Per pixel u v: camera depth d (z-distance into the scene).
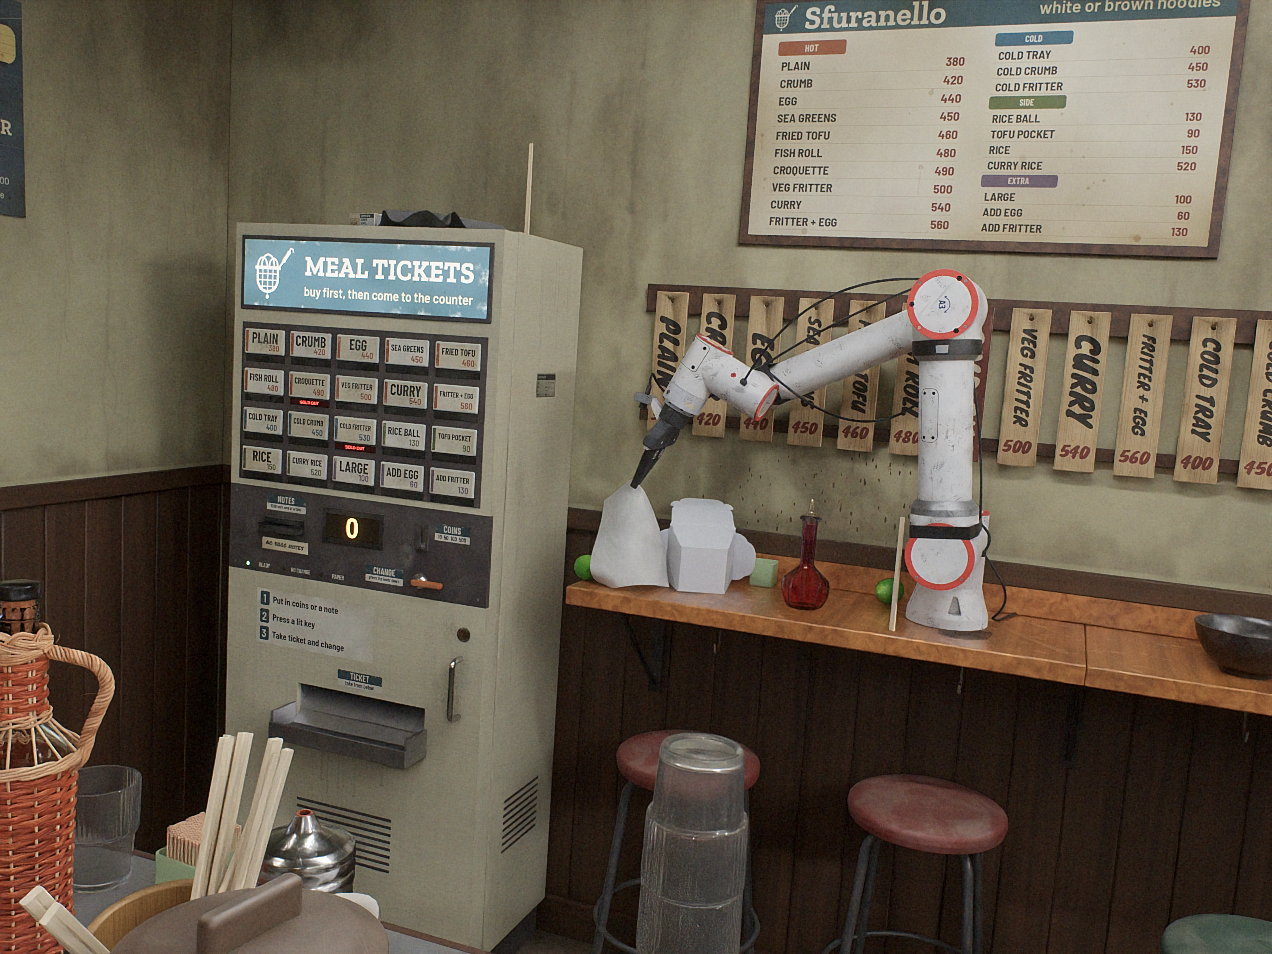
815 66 2.225
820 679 2.347
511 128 2.496
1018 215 2.111
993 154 2.118
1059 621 2.143
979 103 2.119
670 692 2.474
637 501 2.177
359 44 2.621
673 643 2.461
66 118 2.337
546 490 2.388
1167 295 2.043
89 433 2.477
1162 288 2.045
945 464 1.881
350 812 2.354
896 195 2.190
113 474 2.552
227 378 2.849
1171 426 2.060
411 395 2.198
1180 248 2.016
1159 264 2.044
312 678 2.360
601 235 2.440
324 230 2.250
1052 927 2.217
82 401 2.450
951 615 2.012
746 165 2.294
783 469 2.336
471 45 2.515
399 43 2.581
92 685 2.558
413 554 2.241
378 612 2.284
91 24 2.370
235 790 0.664
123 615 2.622
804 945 2.412
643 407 2.157
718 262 2.349
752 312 2.305
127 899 0.647
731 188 2.324
